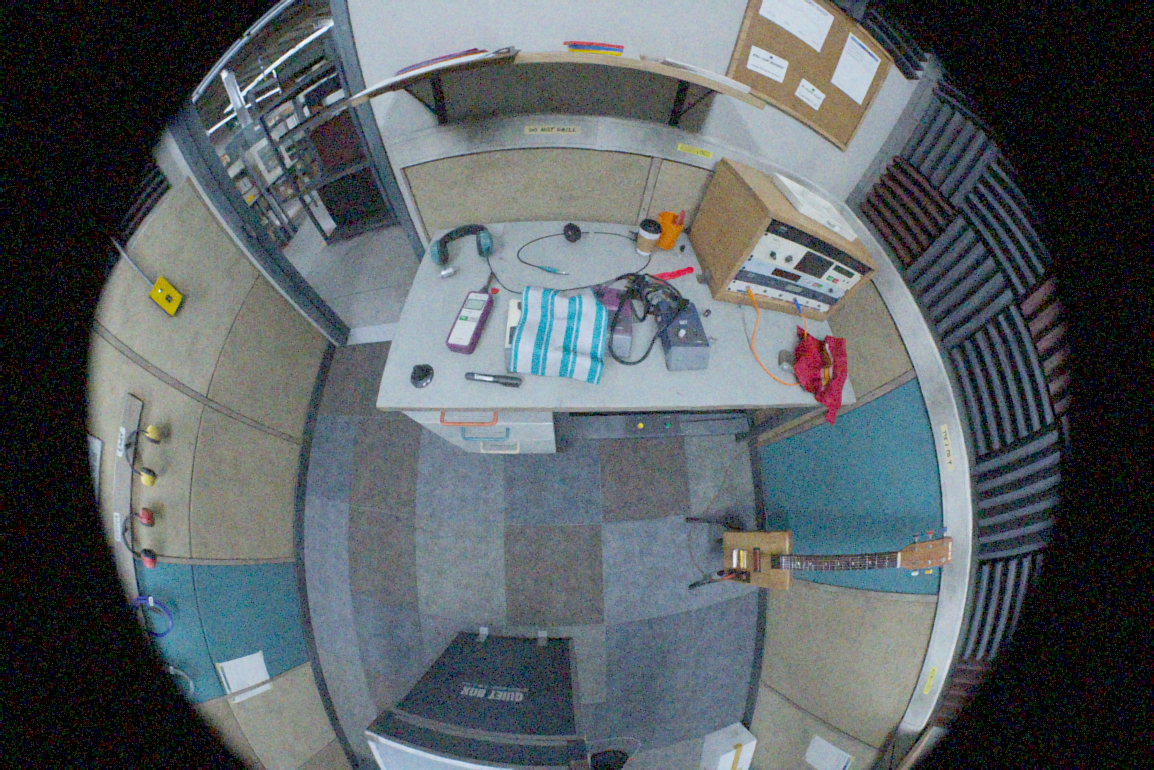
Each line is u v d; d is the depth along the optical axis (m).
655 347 0.638
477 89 0.385
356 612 0.866
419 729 0.277
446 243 0.722
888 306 0.479
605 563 1.114
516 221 0.800
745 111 0.406
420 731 0.271
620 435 1.189
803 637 0.653
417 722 0.300
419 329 0.617
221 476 0.473
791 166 0.525
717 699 0.805
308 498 1.047
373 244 1.789
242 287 0.565
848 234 0.439
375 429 1.245
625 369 0.611
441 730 0.300
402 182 0.601
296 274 0.879
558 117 0.470
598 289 0.630
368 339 1.437
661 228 0.661
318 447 1.163
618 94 0.431
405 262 1.697
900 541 0.385
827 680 0.407
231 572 0.372
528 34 0.256
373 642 0.816
